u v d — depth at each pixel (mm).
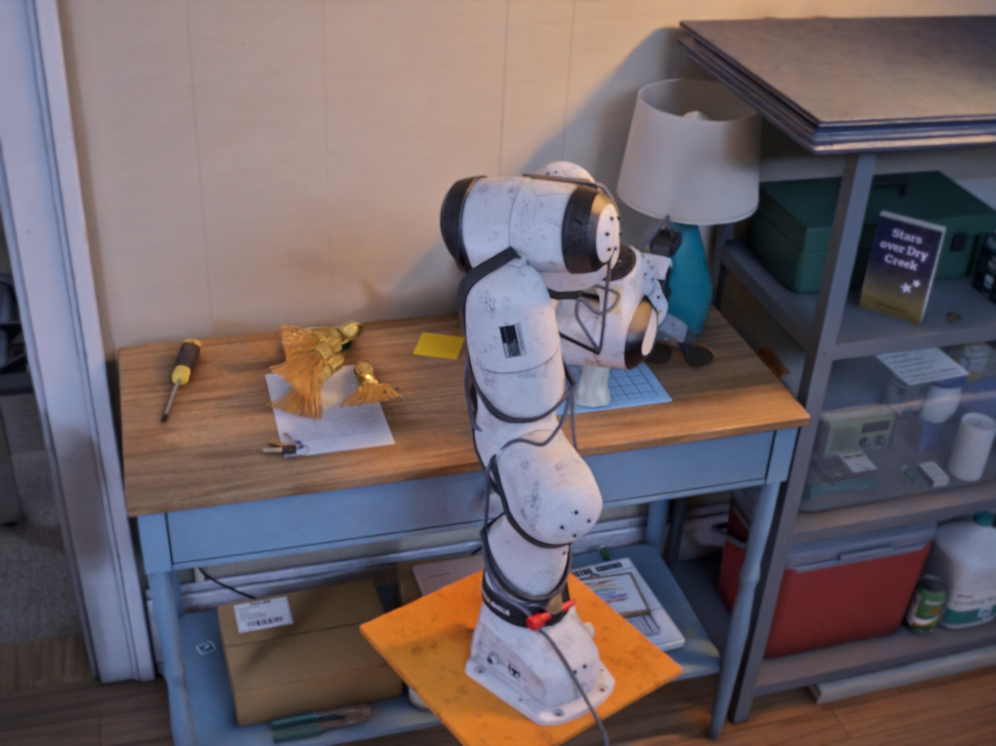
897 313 2046
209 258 2040
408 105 1992
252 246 2050
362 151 2013
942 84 1779
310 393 1885
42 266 1943
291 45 1884
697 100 2071
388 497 1829
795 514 2150
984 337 2051
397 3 1895
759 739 2404
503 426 1542
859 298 2104
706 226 2283
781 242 2123
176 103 1883
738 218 1972
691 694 2502
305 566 2449
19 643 2522
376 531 1858
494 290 1387
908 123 1663
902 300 2031
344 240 2092
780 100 1715
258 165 1976
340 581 2478
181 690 1930
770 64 1813
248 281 2083
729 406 1976
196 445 1822
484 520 1635
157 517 1729
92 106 1848
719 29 1961
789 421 1954
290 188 2013
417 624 1796
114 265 1998
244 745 2088
